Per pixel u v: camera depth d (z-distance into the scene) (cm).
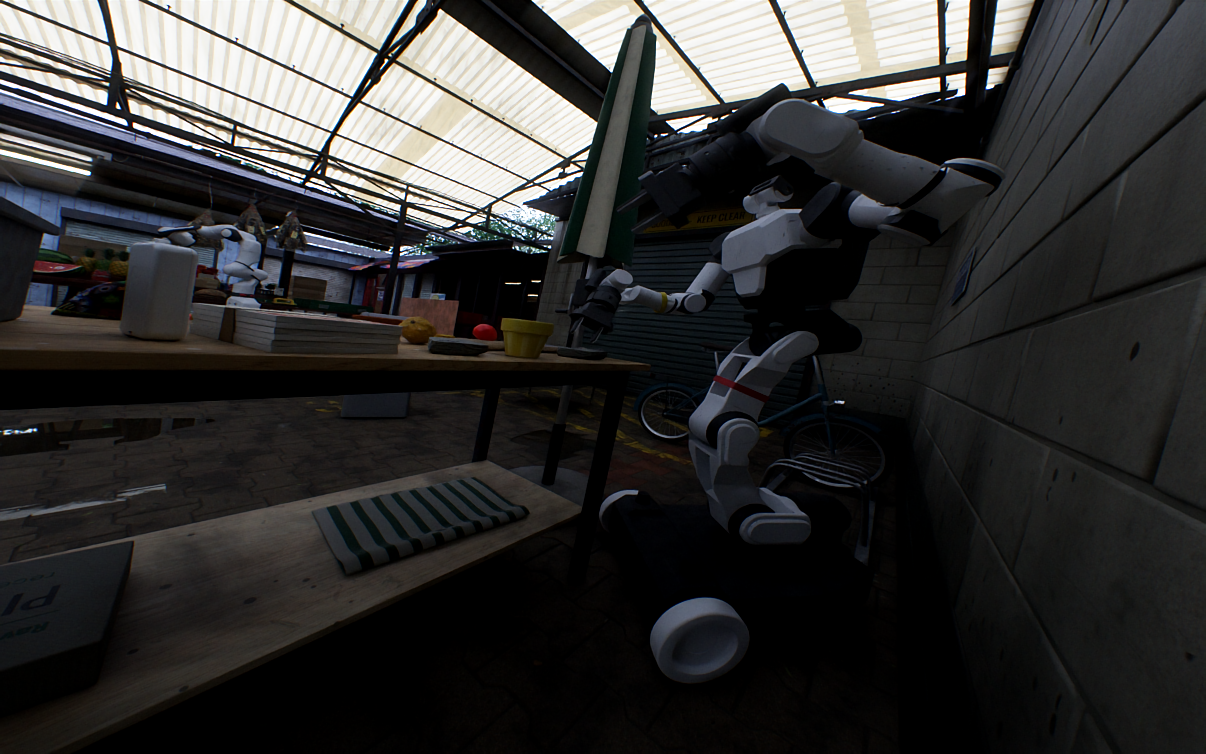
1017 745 32.1
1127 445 27.9
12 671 40.0
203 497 120.7
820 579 93.3
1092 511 30.2
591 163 135.2
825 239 84.9
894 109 231.0
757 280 94.5
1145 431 26.4
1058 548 33.6
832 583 92.2
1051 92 83.2
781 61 222.1
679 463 213.3
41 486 116.2
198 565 65.6
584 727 63.9
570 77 289.7
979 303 103.6
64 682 42.7
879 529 156.9
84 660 43.5
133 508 110.4
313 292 576.7
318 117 334.1
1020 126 112.4
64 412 180.2
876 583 117.1
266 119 336.5
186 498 118.9
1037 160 79.3
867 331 314.1
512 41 258.6
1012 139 121.2
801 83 236.8
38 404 31.5
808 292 92.1
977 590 50.4
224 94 306.8
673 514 119.5
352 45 263.1
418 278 791.4
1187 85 32.0
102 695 43.4
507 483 114.8
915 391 262.5
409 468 162.4
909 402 294.0
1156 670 20.8
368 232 491.3
